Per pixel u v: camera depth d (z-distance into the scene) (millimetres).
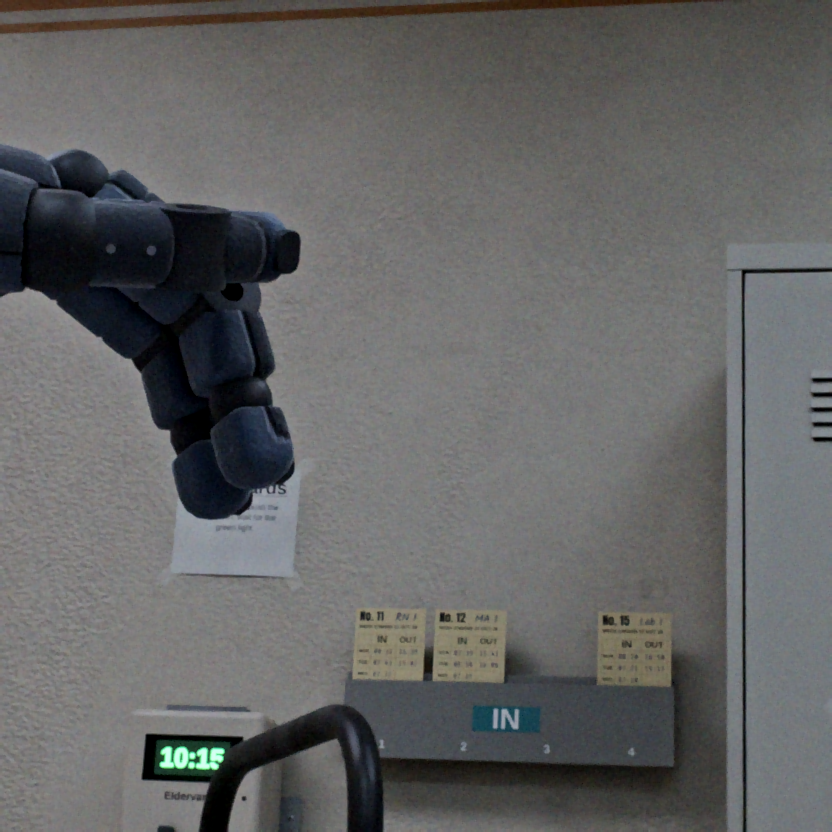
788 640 2012
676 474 2477
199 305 462
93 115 2799
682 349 2525
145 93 2793
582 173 2625
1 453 2668
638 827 2357
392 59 2732
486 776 2410
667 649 2374
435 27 2734
